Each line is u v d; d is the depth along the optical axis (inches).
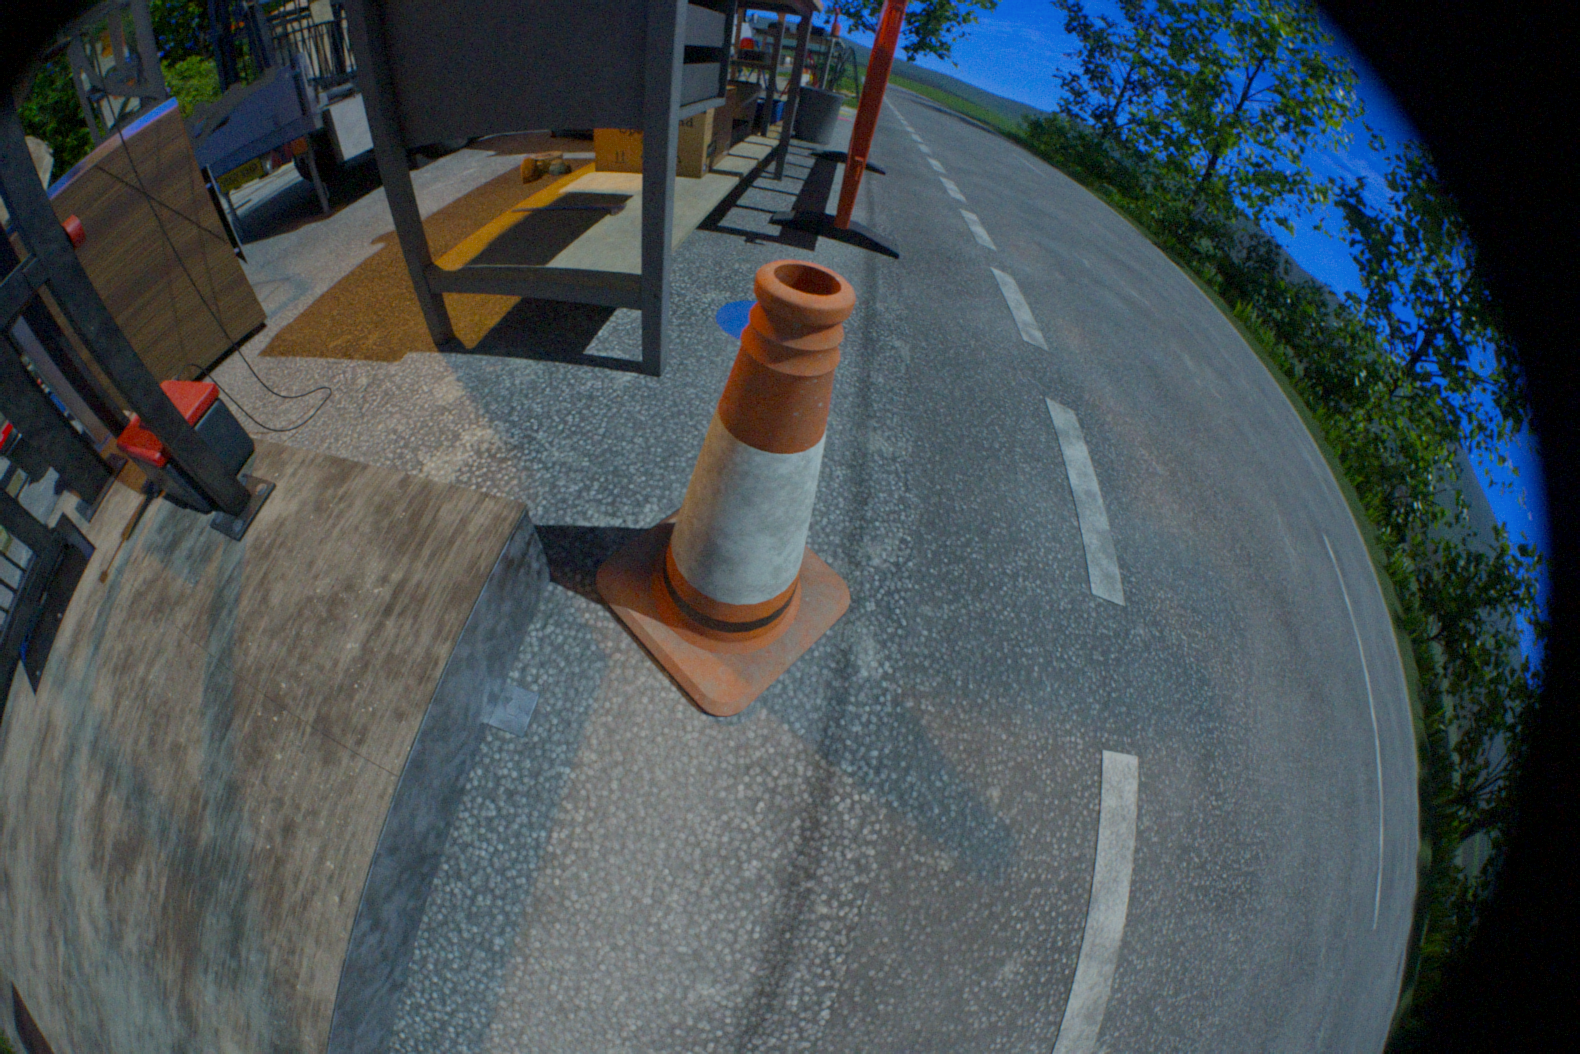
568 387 33.31
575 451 30.43
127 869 9.38
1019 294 50.62
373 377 33.53
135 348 23.27
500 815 20.31
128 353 8.72
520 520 20.17
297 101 32.06
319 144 68.14
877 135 113.75
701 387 34.13
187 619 15.90
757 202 55.91
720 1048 15.81
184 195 17.92
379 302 39.58
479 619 18.75
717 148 41.50
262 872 11.78
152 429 11.76
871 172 76.58
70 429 13.74
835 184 66.35
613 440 31.07
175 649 15.10
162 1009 6.48
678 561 21.19
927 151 109.12
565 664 24.04
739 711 23.09
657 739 22.72
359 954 12.03
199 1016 7.32
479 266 28.53
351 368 34.17
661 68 14.48
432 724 16.54
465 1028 14.97
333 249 48.67
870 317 41.73
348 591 17.63
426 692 16.15
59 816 8.52
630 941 18.18
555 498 28.62
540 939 17.78
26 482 26.17
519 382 33.39
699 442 31.49
